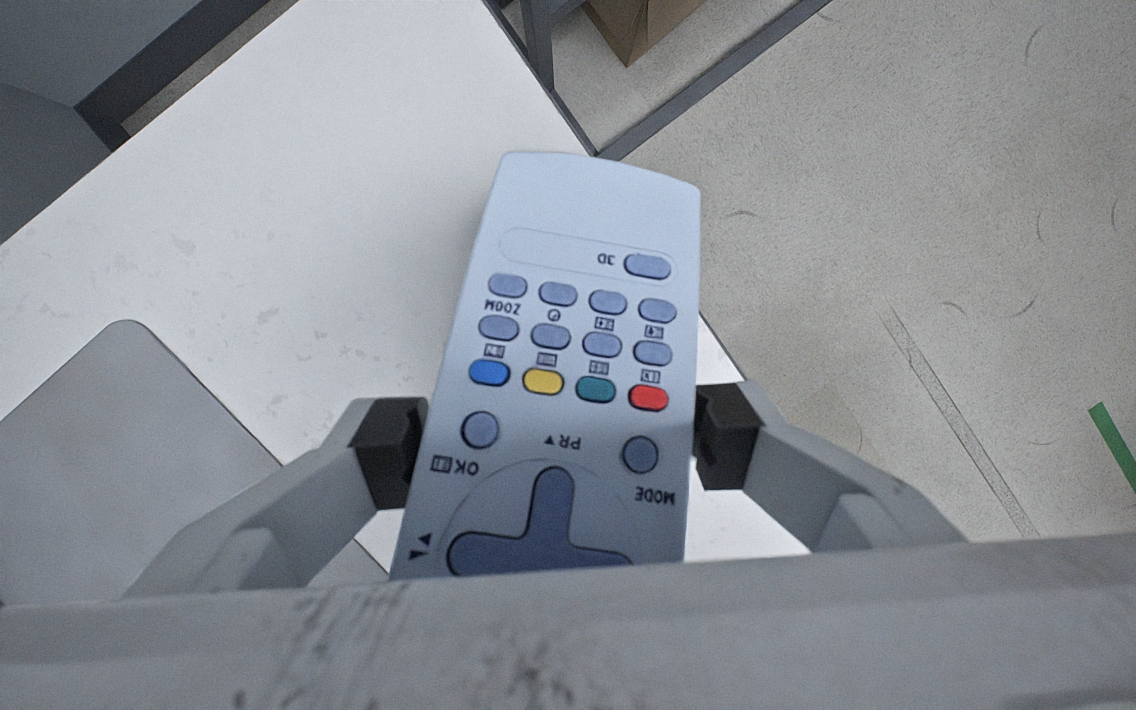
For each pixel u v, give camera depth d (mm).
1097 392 1247
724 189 1140
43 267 257
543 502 76
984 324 1210
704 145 1123
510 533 75
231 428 271
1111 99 1139
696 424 93
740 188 1140
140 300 261
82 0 824
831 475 68
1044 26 1109
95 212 254
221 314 264
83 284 259
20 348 263
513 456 79
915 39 1104
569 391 83
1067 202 1171
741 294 1177
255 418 273
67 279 258
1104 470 1281
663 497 79
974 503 1282
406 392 274
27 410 265
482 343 84
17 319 261
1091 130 1148
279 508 64
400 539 74
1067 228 1181
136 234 256
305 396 272
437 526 75
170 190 254
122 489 274
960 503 1281
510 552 74
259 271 261
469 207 260
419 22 246
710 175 1134
